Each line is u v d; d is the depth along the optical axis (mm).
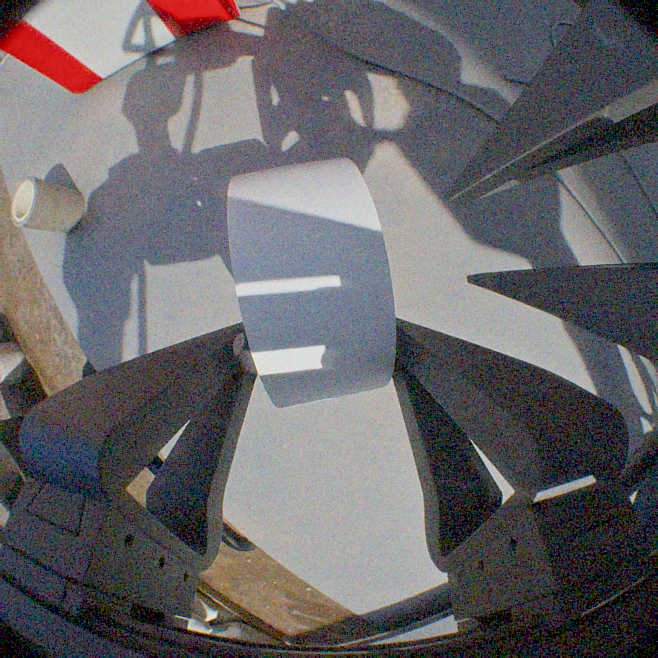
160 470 64
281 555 213
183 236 181
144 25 125
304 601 1012
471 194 60
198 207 179
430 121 167
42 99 163
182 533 58
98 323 191
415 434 75
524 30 147
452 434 72
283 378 77
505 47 152
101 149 173
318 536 209
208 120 170
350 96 166
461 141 168
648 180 160
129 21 114
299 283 67
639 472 197
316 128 170
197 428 73
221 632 929
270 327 69
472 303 182
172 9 121
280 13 155
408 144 170
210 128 171
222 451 70
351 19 155
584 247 173
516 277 51
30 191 139
